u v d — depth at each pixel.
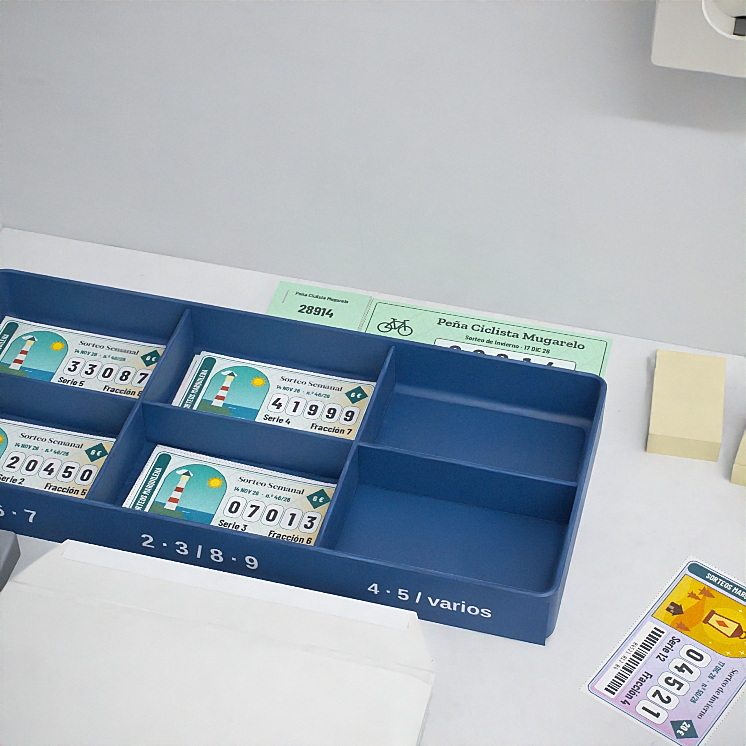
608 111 0.898
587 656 0.823
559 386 0.926
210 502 0.889
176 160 1.001
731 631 0.834
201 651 0.781
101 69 0.970
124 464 0.896
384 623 0.800
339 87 0.934
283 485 0.898
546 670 0.816
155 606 0.808
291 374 0.962
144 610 0.807
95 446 0.919
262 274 1.041
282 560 0.833
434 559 0.864
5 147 1.031
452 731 0.790
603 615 0.842
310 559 0.826
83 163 1.023
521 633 0.822
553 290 0.992
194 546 0.844
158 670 0.773
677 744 0.784
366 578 0.825
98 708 0.758
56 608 0.800
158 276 1.039
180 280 1.036
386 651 0.788
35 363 0.969
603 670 0.816
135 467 0.912
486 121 0.923
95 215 1.050
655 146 0.905
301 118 0.955
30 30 0.964
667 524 0.887
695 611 0.843
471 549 0.869
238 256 1.041
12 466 0.908
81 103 0.991
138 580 0.821
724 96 0.873
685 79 0.872
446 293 1.016
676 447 0.920
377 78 0.923
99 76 0.974
